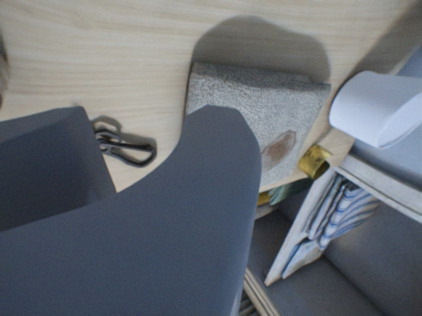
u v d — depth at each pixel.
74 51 0.183
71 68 0.188
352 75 0.385
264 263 1.108
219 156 0.059
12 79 0.177
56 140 0.083
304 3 0.263
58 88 0.191
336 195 0.705
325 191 0.714
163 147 0.276
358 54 0.362
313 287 1.042
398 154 0.487
